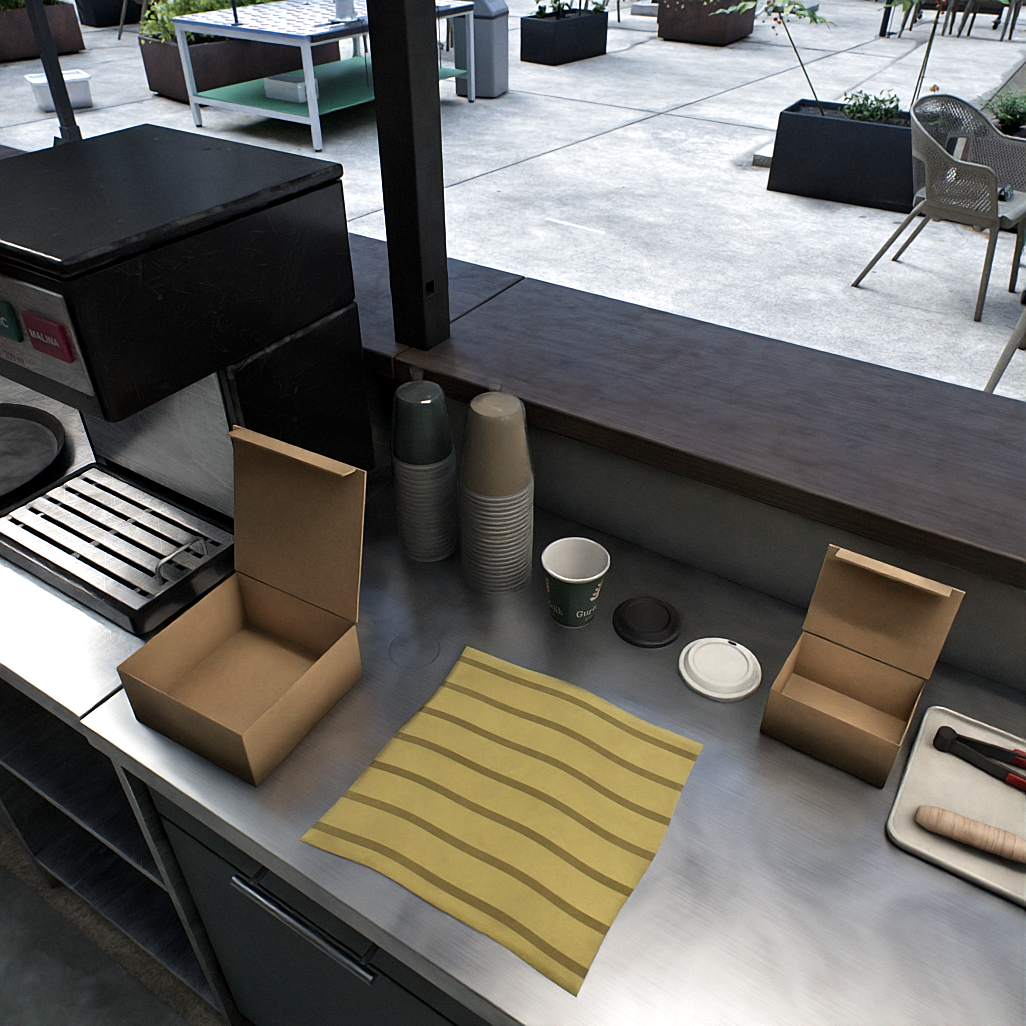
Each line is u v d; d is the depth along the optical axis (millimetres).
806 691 1014
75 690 1012
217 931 1277
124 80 7988
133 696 944
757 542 1116
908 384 1192
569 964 763
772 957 770
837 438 1081
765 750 948
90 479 1297
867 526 973
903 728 972
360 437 1292
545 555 1076
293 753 942
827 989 749
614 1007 736
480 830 868
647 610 1104
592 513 1248
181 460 1195
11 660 1049
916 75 7953
